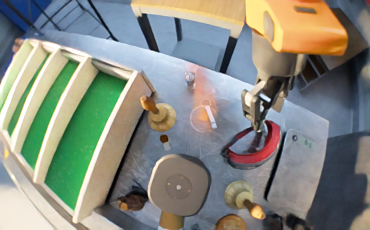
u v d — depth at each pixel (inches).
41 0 70.30
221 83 17.69
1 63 66.37
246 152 15.51
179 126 16.61
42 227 12.04
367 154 12.33
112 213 13.11
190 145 16.03
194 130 16.42
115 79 15.59
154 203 9.28
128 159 15.90
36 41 16.39
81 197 9.99
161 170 9.86
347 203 12.49
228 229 13.11
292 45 3.48
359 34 37.17
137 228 12.56
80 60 14.89
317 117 15.95
